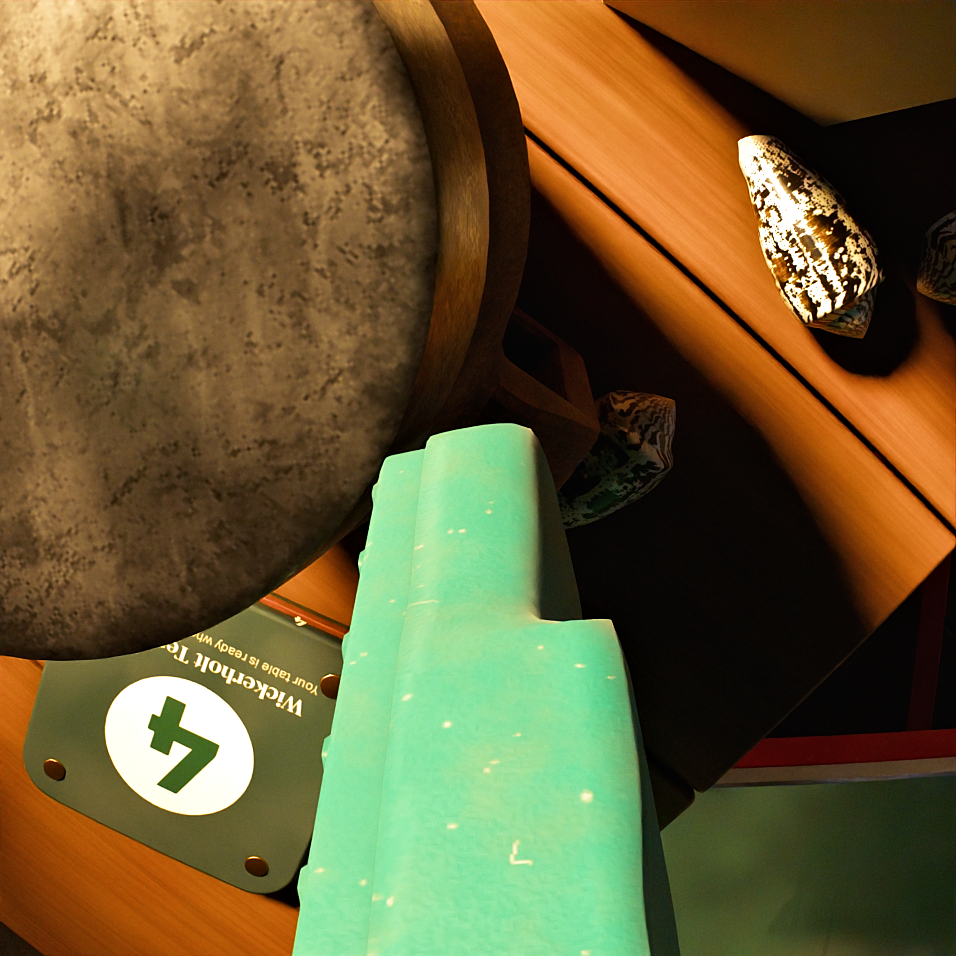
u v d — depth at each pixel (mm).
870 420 291
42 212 118
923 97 182
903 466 293
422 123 115
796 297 264
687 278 287
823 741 507
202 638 307
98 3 110
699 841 481
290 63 113
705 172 277
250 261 119
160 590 132
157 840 328
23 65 112
